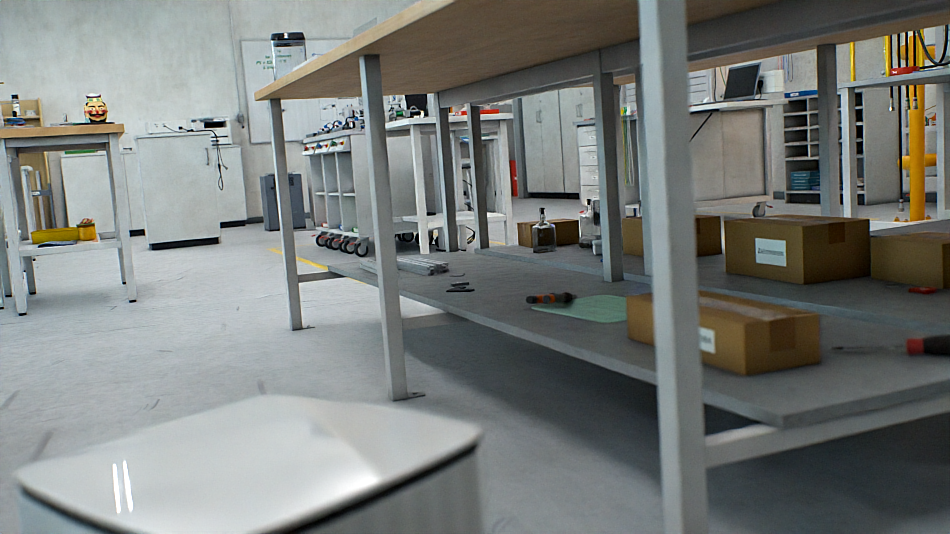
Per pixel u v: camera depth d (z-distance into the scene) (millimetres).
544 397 2190
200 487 741
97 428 2198
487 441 1883
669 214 1093
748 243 2384
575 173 10774
